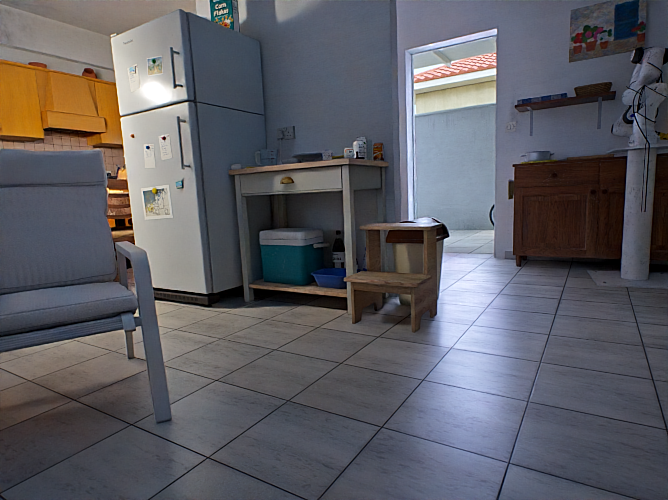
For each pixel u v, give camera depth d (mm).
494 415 1246
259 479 1012
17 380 1667
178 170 2560
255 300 2786
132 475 1050
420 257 2367
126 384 1582
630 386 1382
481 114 6443
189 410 1363
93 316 1225
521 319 2127
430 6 3955
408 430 1189
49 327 1183
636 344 1733
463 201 6787
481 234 6060
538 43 3536
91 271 1643
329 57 2695
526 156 3533
